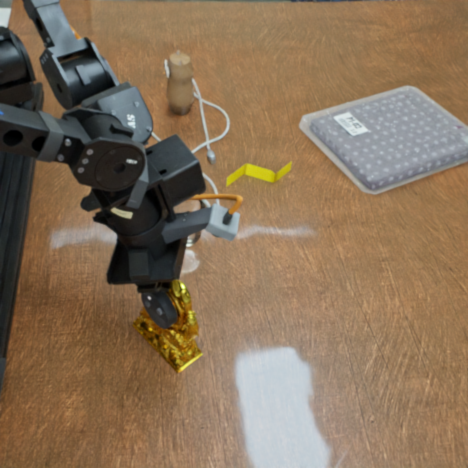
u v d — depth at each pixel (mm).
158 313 815
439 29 1649
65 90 799
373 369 895
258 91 1392
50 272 981
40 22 821
